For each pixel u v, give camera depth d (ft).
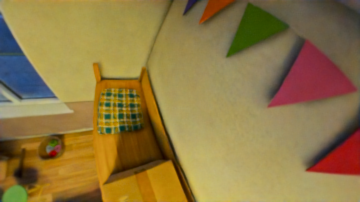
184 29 1.212
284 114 0.446
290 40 0.379
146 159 1.617
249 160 0.614
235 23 0.661
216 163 0.883
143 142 1.808
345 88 0.165
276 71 0.479
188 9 1.066
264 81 0.550
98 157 1.167
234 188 0.682
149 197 0.766
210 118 0.958
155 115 1.927
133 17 1.425
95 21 1.131
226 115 0.812
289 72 0.388
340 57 0.182
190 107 1.200
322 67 0.245
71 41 1.121
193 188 1.195
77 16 0.899
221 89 0.847
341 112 0.190
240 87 0.701
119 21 1.361
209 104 0.965
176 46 1.385
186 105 1.261
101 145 1.311
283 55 0.430
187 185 1.205
